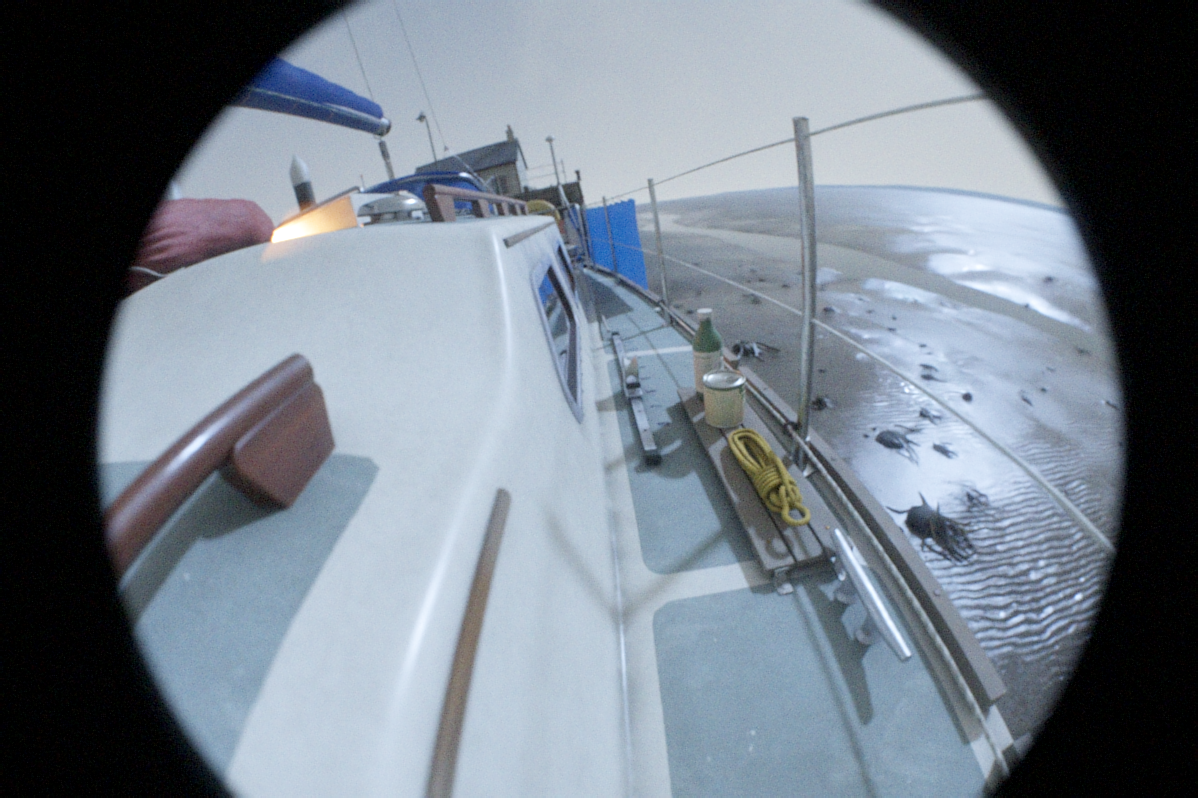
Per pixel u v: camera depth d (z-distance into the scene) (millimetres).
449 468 294
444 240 516
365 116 1485
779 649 463
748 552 614
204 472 155
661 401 1107
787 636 477
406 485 266
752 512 648
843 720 365
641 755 375
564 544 427
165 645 115
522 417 422
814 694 402
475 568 243
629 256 2291
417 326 438
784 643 469
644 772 358
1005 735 276
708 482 780
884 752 319
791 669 436
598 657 412
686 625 517
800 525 561
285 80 833
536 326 636
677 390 1066
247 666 131
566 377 826
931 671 383
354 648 163
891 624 403
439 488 274
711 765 354
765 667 445
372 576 200
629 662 479
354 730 131
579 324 1415
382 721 139
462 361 430
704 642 490
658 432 965
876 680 396
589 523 563
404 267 474
